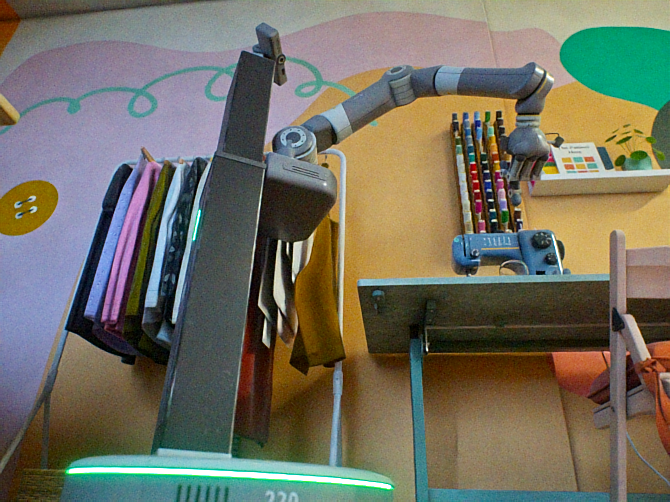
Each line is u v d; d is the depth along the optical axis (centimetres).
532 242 150.7
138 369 185.5
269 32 156.9
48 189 237.2
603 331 149.4
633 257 106.6
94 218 224.7
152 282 149.9
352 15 276.2
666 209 198.5
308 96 247.7
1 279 213.8
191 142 241.4
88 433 175.4
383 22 269.9
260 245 161.6
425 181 213.2
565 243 196.3
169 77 268.1
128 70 275.5
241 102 121.7
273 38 157.6
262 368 163.7
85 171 240.3
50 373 160.3
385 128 231.0
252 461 68.0
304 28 275.3
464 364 172.3
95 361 189.1
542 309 135.1
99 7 306.6
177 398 83.7
